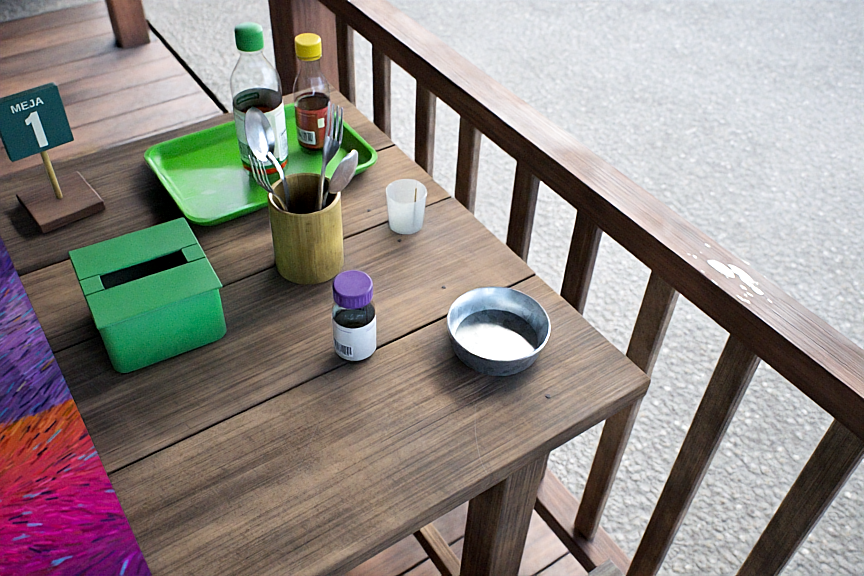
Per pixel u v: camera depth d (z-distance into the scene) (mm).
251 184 1059
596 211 987
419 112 1306
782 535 954
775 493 1609
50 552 688
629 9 3147
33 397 804
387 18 1287
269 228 1003
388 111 1418
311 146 1094
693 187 2330
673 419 1732
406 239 996
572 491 1597
